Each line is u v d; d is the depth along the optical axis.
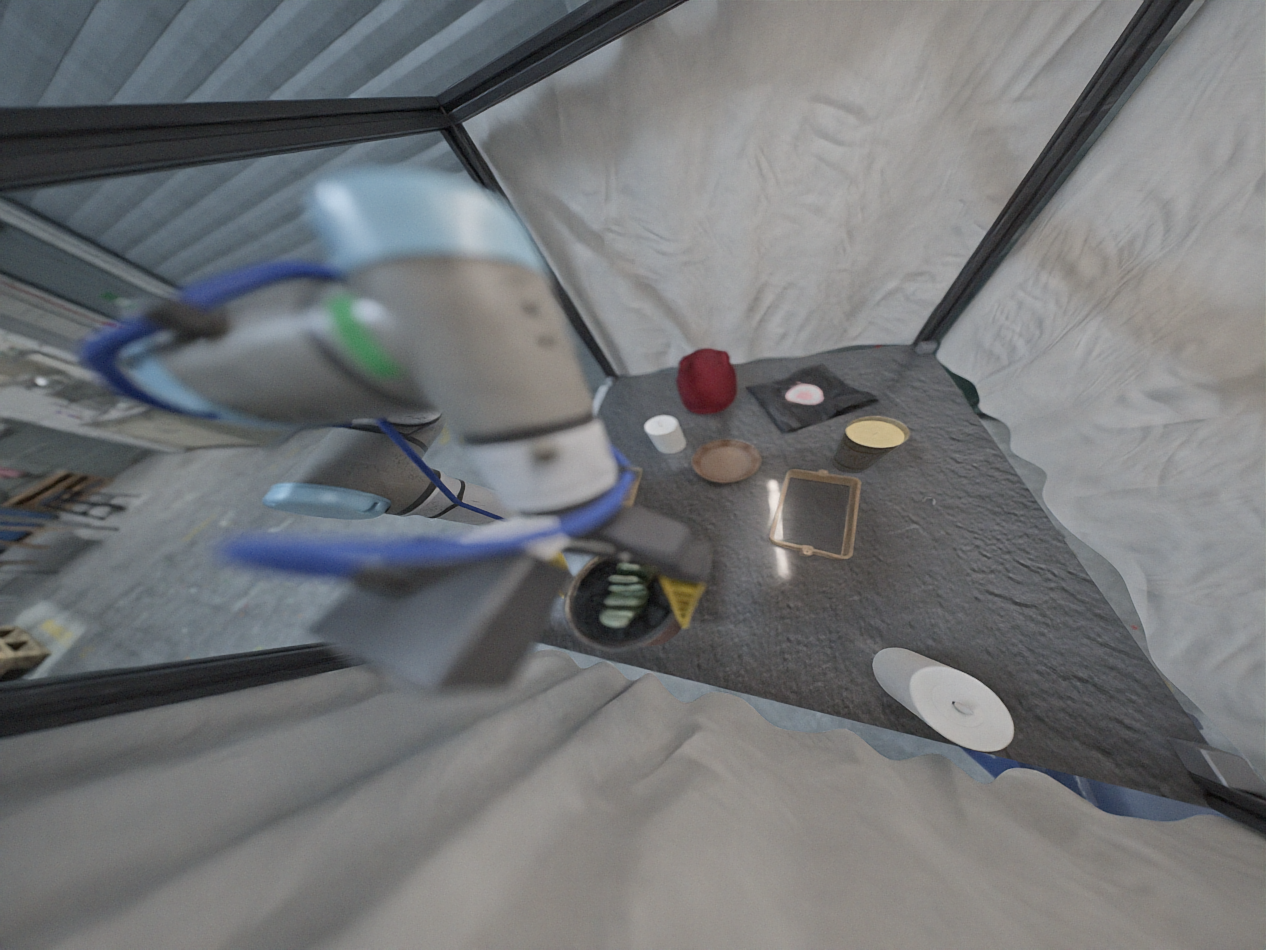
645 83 0.379
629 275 0.635
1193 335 0.291
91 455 4.363
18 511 3.744
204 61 0.873
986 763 0.613
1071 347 0.391
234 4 0.769
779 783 0.245
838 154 0.420
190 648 1.756
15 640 2.193
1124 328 0.342
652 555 0.137
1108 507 0.347
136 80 0.930
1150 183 0.316
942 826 0.222
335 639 0.080
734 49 0.347
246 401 0.106
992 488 0.450
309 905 0.120
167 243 1.468
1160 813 0.401
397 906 0.117
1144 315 0.325
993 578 0.382
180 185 1.208
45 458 4.077
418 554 0.067
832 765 0.272
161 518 3.073
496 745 0.228
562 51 0.344
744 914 0.136
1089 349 0.376
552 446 0.110
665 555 0.136
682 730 0.294
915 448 0.526
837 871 0.170
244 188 1.184
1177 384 0.298
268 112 0.255
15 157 0.167
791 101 0.382
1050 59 0.332
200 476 3.559
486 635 0.076
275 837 0.135
